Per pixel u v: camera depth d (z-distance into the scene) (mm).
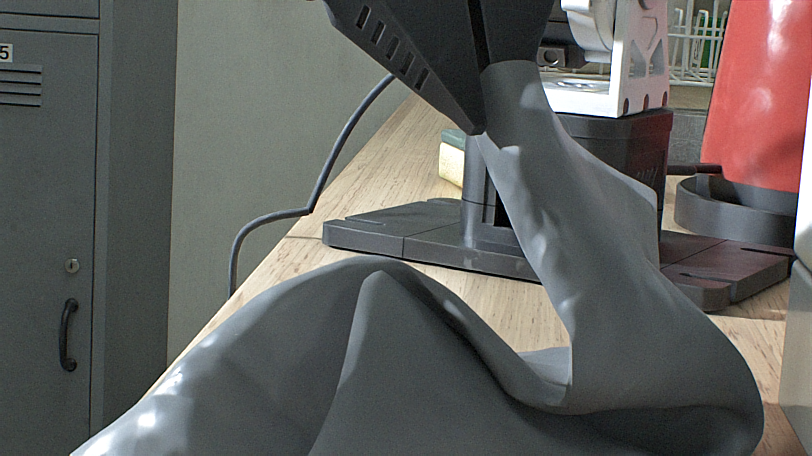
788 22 834
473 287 704
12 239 2280
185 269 2712
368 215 807
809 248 452
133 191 2403
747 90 854
